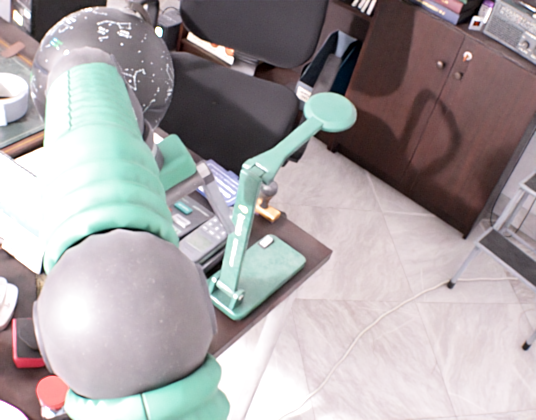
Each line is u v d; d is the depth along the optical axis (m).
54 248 0.335
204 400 0.316
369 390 1.854
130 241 0.316
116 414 0.295
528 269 2.075
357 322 2.046
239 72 2.048
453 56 2.184
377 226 2.431
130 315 0.291
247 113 1.875
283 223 1.173
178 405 0.301
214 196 0.723
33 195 0.902
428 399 1.873
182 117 1.792
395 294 2.181
